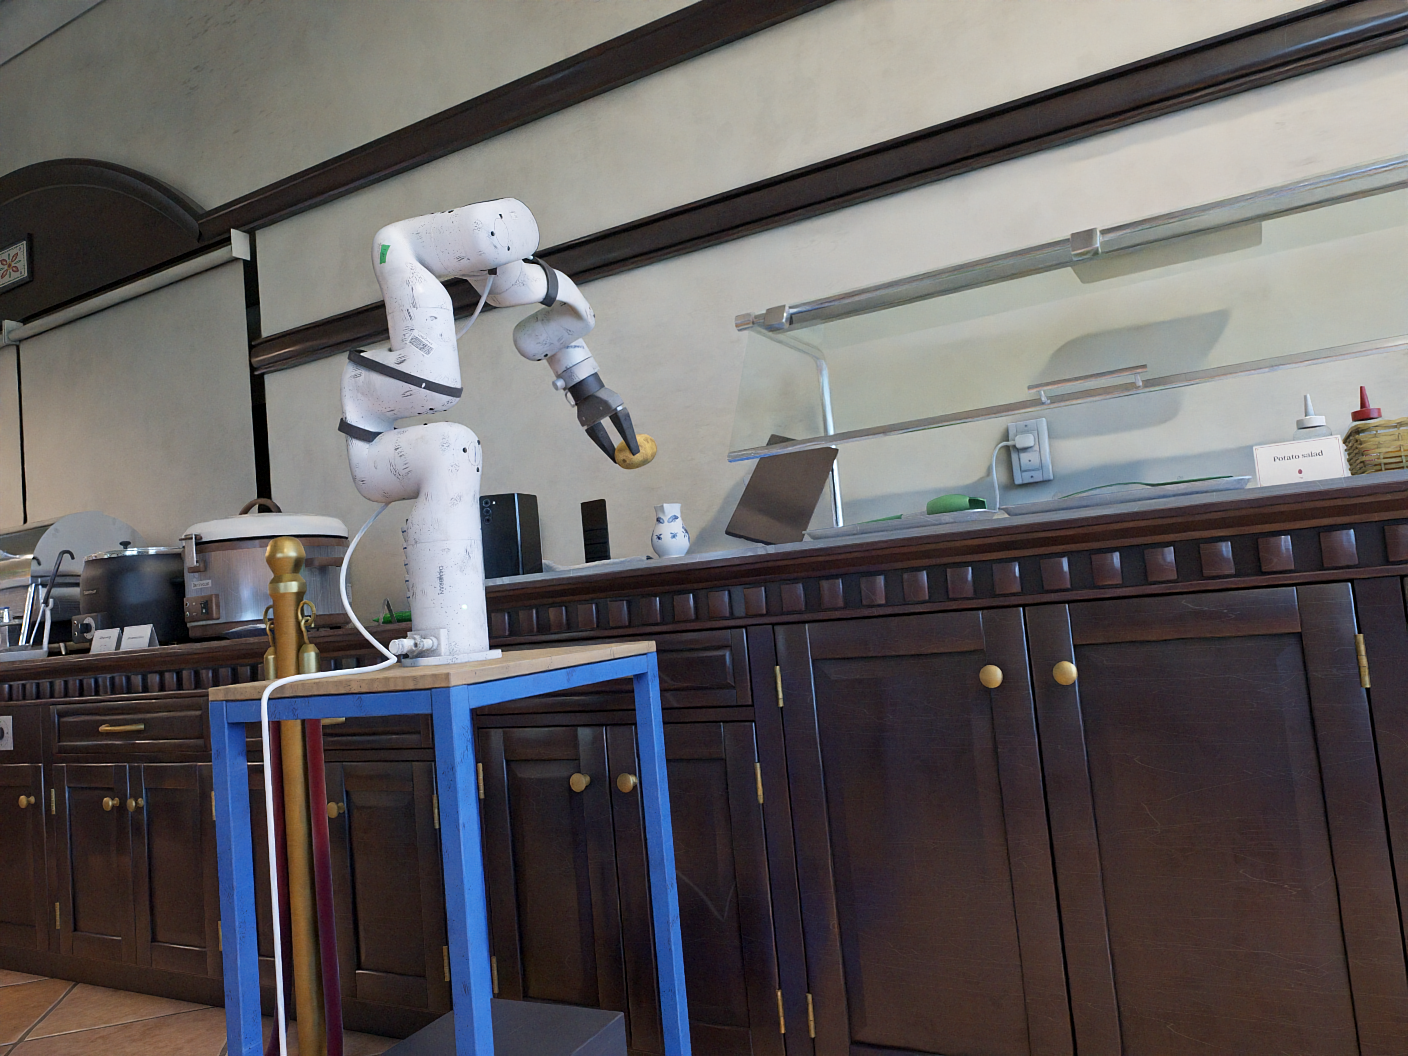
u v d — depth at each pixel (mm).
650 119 2417
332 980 1653
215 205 3223
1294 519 1165
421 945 1865
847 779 1439
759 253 2267
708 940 1544
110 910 2336
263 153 3113
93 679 2381
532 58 2599
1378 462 1294
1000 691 1335
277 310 3067
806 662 1472
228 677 2134
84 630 2553
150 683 2267
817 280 2196
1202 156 1830
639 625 1621
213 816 2150
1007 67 2005
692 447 2342
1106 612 1273
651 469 2396
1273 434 1766
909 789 1394
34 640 2881
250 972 1166
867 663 1432
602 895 1639
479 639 1289
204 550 2328
